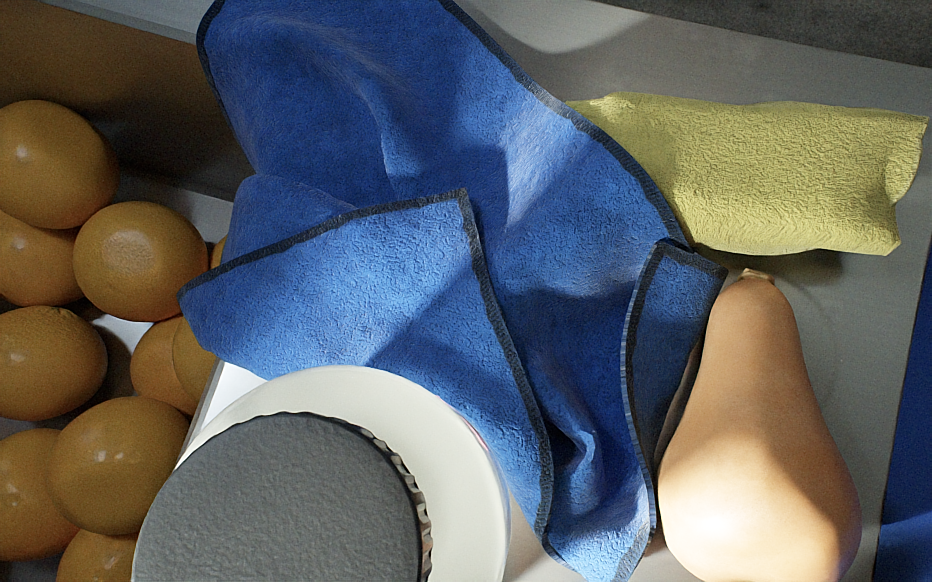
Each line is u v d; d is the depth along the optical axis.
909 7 1.360
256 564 0.185
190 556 0.187
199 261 0.564
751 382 0.314
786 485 0.286
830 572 0.291
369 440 0.190
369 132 0.390
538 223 0.335
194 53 0.422
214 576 0.185
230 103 0.422
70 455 0.500
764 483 0.286
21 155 0.526
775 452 0.292
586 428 0.329
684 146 0.338
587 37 0.398
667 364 0.346
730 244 0.346
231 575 0.185
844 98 0.385
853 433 0.353
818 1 1.370
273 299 0.363
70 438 0.506
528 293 0.337
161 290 0.545
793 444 0.295
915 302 0.363
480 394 0.323
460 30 0.399
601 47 0.396
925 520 0.344
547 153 0.353
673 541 0.306
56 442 0.512
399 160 0.371
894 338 0.361
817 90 0.386
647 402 0.337
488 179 0.375
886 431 0.353
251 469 0.190
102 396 0.626
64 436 0.510
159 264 0.542
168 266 0.544
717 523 0.289
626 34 0.397
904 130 0.345
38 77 0.526
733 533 0.287
